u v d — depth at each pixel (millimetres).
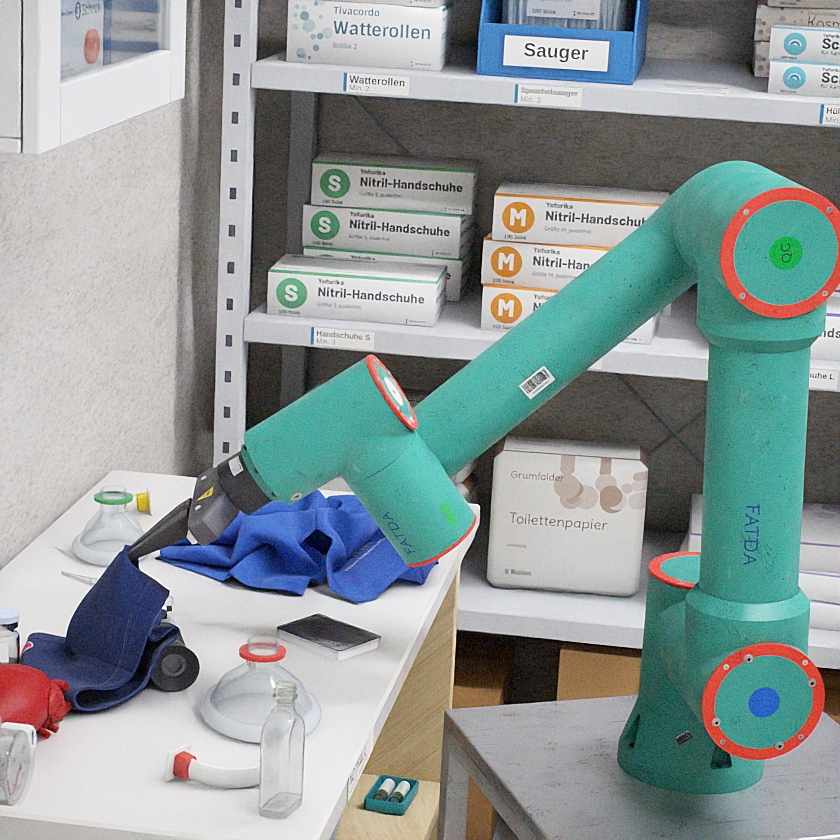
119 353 2685
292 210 3268
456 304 3052
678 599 2143
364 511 2358
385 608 2246
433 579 2341
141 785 1806
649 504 3339
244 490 1970
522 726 2313
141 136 2693
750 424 1955
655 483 3329
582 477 2980
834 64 2740
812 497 3294
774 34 2749
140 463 2824
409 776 2698
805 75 2749
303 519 2358
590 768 2216
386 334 2874
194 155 2949
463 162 3106
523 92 2763
